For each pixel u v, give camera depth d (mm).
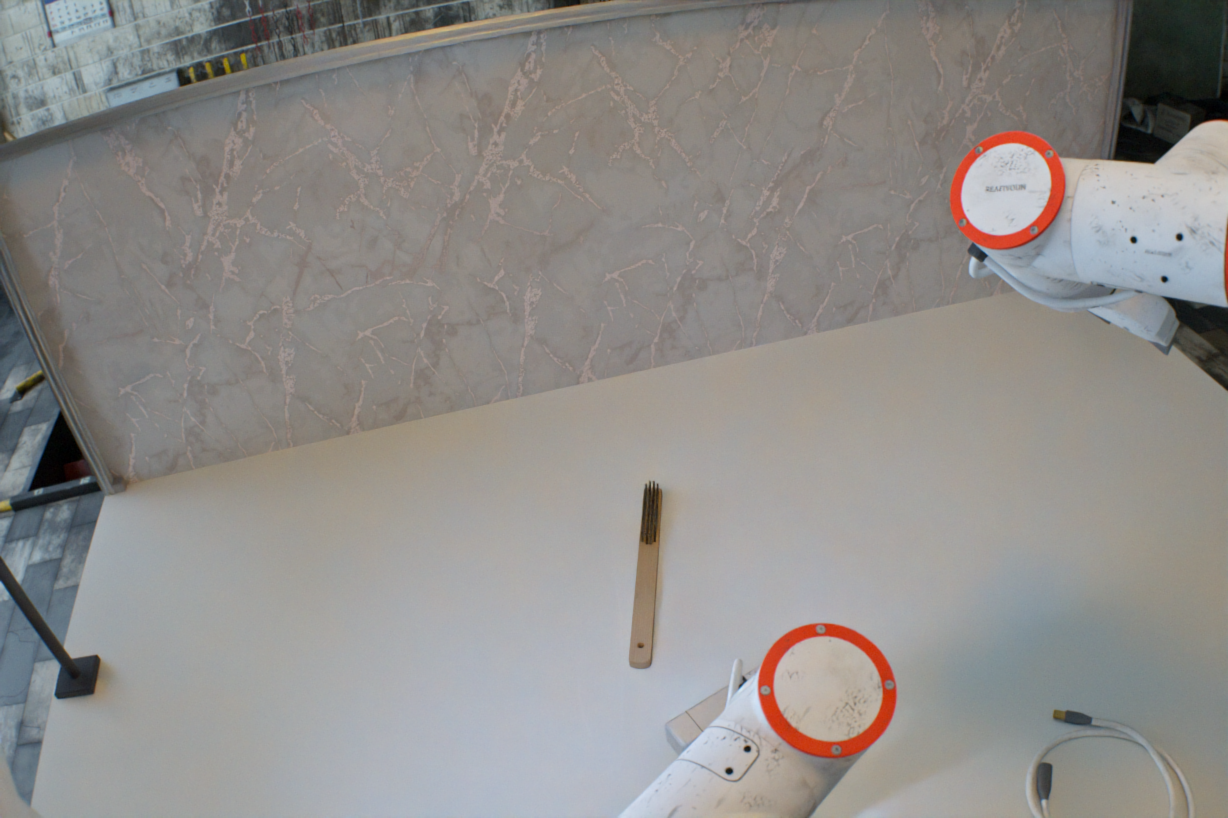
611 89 1142
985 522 1070
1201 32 5101
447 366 1322
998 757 799
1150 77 5178
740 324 1414
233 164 1064
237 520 1200
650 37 1112
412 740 888
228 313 1179
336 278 1195
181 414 1246
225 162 1059
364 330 1252
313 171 1100
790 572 1041
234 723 912
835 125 1251
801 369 1382
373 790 838
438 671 963
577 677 944
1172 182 422
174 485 1276
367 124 1085
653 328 1377
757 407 1312
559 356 1362
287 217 1126
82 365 1155
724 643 964
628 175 1220
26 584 2375
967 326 1443
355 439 1334
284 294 1187
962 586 990
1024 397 1270
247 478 1277
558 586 1057
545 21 1053
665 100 1169
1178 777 730
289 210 1121
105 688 953
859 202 1337
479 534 1142
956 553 1034
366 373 1293
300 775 855
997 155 503
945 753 813
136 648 1007
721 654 952
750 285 1376
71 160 991
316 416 1312
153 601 1075
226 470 1297
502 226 1216
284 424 1304
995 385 1302
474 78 1087
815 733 436
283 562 1124
